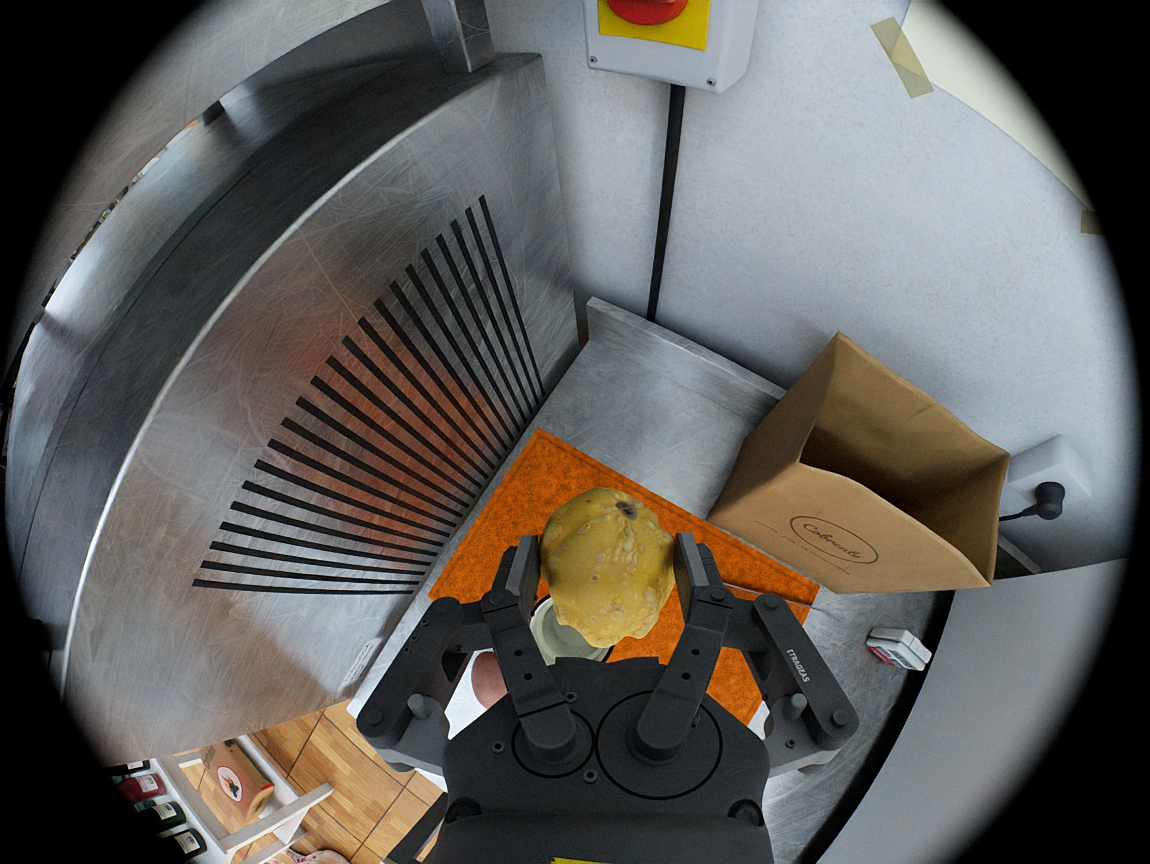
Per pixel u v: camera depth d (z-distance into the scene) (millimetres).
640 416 537
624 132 300
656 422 532
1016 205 130
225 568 193
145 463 123
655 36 156
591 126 311
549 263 392
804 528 342
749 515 390
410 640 111
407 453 340
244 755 925
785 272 340
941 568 228
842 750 347
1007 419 261
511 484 514
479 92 190
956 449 258
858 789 318
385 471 323
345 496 287
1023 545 350
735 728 78
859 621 409
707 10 126
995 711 201
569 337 545
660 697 83
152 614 141
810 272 321
